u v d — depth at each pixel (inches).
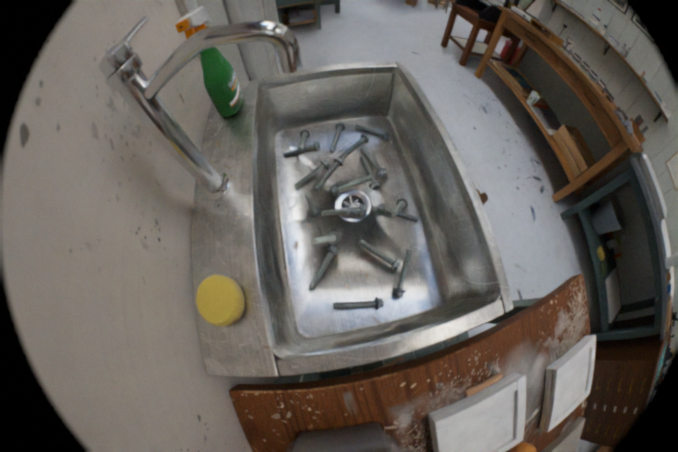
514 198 50.17
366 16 90.21
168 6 6.12
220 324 8.44
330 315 15.86
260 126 16.09
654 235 13.64
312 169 20.24
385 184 19.82
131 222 6.47
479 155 54.59
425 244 17.94
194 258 10.46
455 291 15.81
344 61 68.77
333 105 20.34
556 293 11.88
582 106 40.38
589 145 43.08
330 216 18.65
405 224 18.53
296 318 15.66
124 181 6.14
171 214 9.75
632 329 16.24
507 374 9.83
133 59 3.34
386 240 18.02
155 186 8.49
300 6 83.34
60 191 2.51
